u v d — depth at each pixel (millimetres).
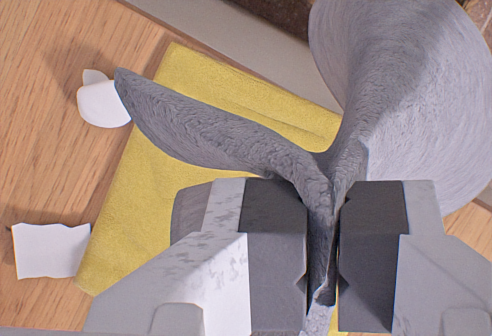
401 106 152
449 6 258
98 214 585
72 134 580
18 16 575
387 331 119
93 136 577
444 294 102
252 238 112
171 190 564
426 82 170
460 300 99
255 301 118
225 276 110
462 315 92
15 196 595
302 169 121
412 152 159
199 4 932
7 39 579
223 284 110
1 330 83
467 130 216
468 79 209
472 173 291
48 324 606
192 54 548
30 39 575
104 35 565
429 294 106
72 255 590
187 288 103
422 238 109
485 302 94
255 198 119
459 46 216
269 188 122
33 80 580
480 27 1347
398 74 163
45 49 575
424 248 106
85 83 557
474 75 221
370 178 139
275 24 1399
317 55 362
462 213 540
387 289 115
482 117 239
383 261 112
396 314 116
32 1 571
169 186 564
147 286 100
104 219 574
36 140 586
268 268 115
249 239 113
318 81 774
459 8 289
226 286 111
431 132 169
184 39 557
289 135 545
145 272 103
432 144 174
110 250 574
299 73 750
